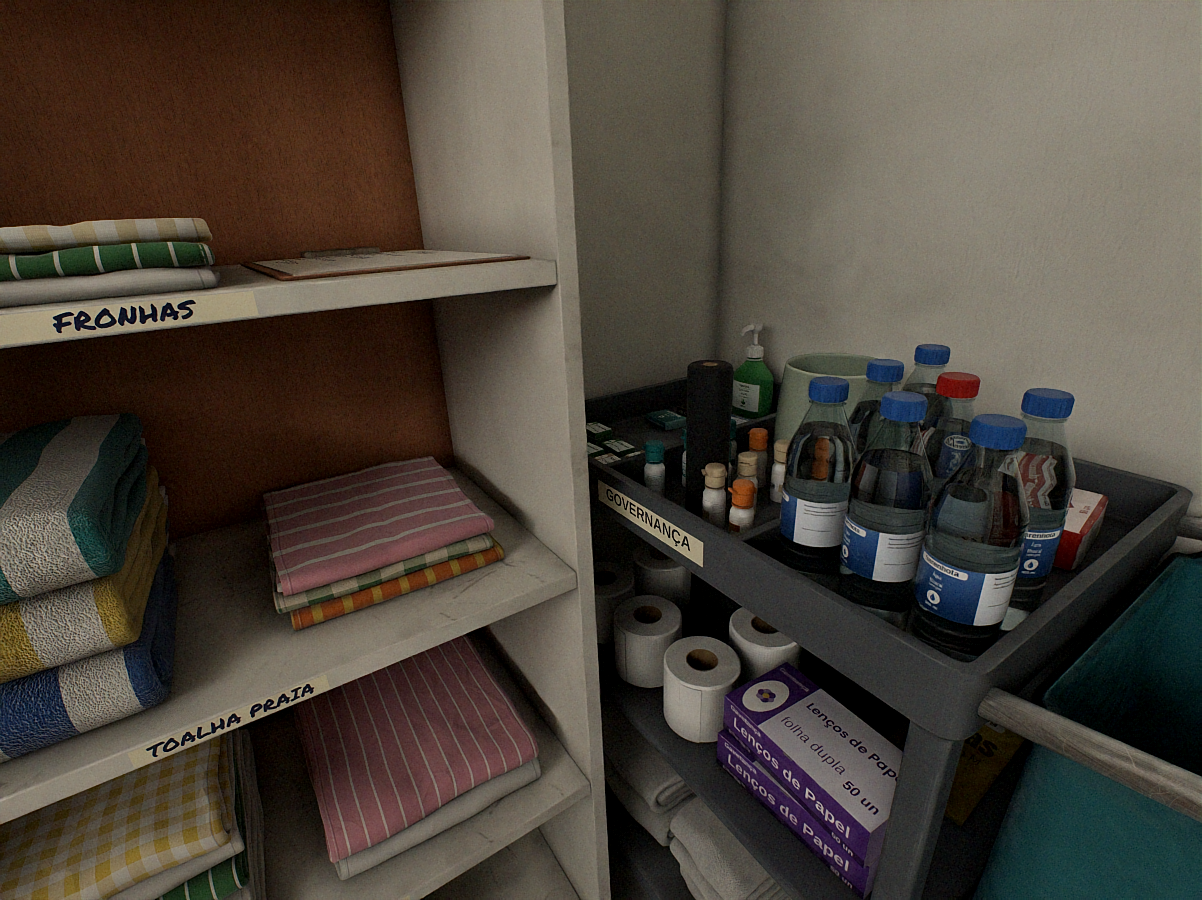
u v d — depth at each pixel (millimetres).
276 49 684
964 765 745
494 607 616
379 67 747
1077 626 501
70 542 420
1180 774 328
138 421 675
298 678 526
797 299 1047
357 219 785
